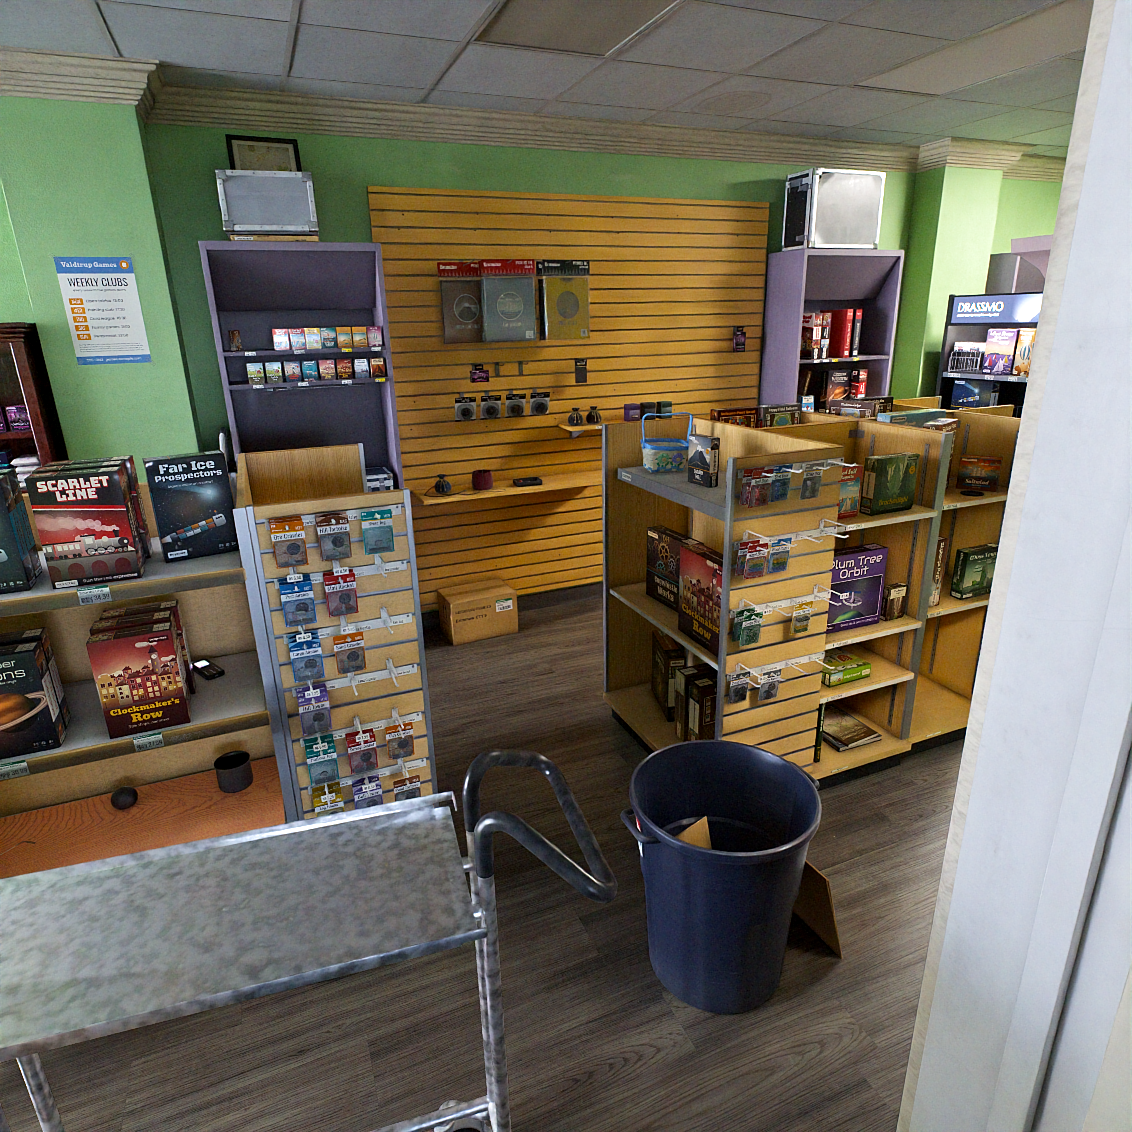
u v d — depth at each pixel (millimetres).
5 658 1654
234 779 2167
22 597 1609
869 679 2748
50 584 1692
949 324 4806
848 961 2064
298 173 3205
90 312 3073
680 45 2821
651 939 2020
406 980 2041
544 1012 1936
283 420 3695
